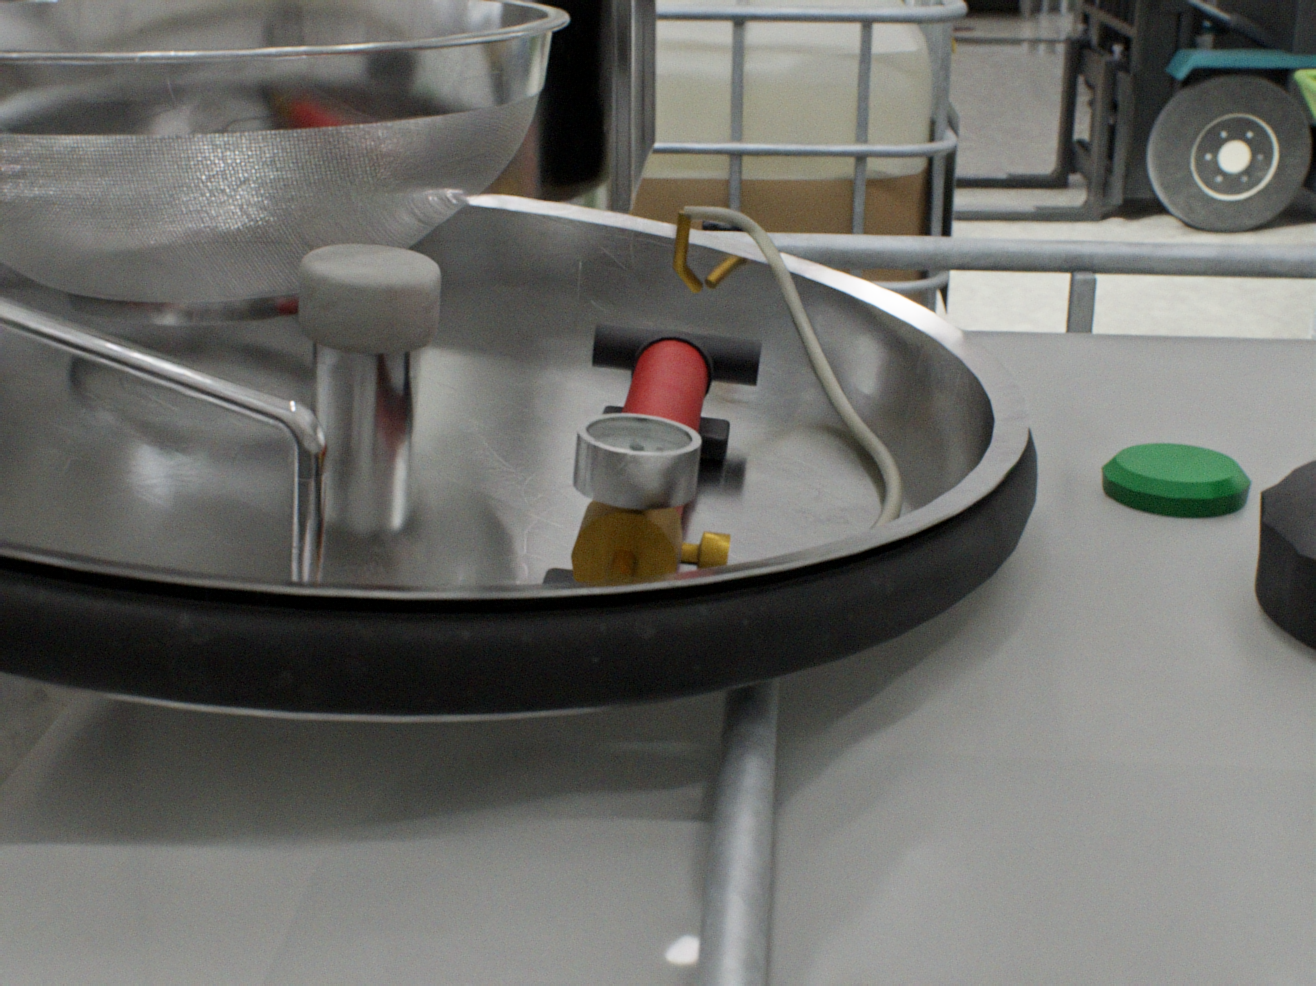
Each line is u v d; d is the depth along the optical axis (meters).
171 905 0.578
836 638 0.675
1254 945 0.559
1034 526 0.881
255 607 0.605
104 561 0.609
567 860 0.606
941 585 0.716
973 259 1.256
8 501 0.771
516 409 0.945
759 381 1.030
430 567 0.752
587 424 0.700
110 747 0.678
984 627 0.774
